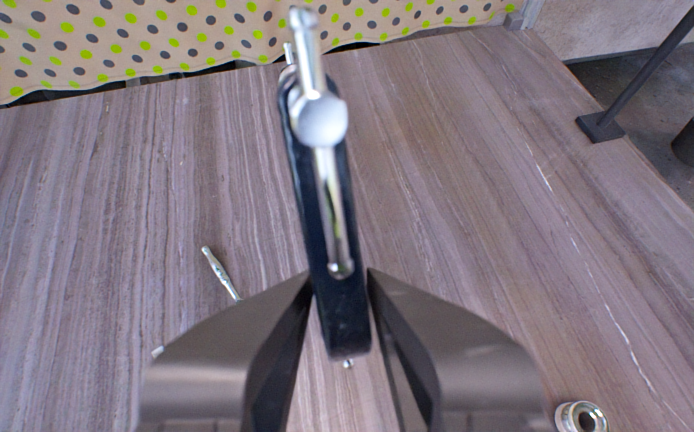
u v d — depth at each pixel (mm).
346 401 433
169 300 495
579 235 545
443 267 519
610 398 435
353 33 763
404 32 783
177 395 66
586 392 438
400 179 598
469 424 65
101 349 463
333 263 82
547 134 648
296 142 94
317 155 71
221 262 523
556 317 483
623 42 1189
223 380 67
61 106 683
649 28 1161
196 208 569
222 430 65
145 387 66
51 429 418
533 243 539
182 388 66
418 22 785
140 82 1050
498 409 67
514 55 759
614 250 533
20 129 654
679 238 543
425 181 596
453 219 559
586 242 540
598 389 440
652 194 583
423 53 763
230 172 605
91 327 477
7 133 649
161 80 1171
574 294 499
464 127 656
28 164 613
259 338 79
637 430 418
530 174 603
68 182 595
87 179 598
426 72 732
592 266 520
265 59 736
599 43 1171
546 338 470
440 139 642
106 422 422
